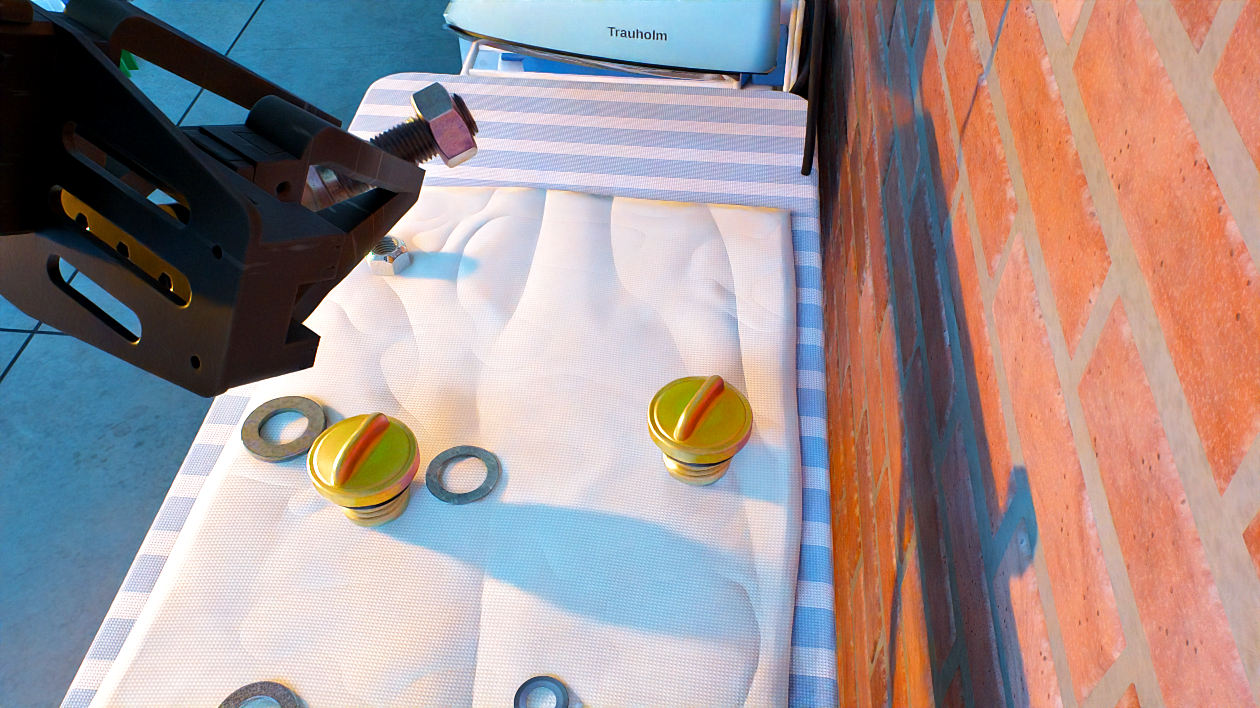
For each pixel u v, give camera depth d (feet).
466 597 1.650
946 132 2.522
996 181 2.014
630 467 1.825
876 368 3.296
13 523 5.207
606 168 2.429
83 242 0.738
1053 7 1.750
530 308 2.100
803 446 1.863
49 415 5.685
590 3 2.760
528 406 1.922
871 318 3.450
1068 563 1.497
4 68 0.687
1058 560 1.538
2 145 0.712
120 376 5.878
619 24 2.765
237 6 8.725
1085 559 1.436
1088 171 1.546
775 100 2.620
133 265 0.725
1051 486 1.587
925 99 2.813
